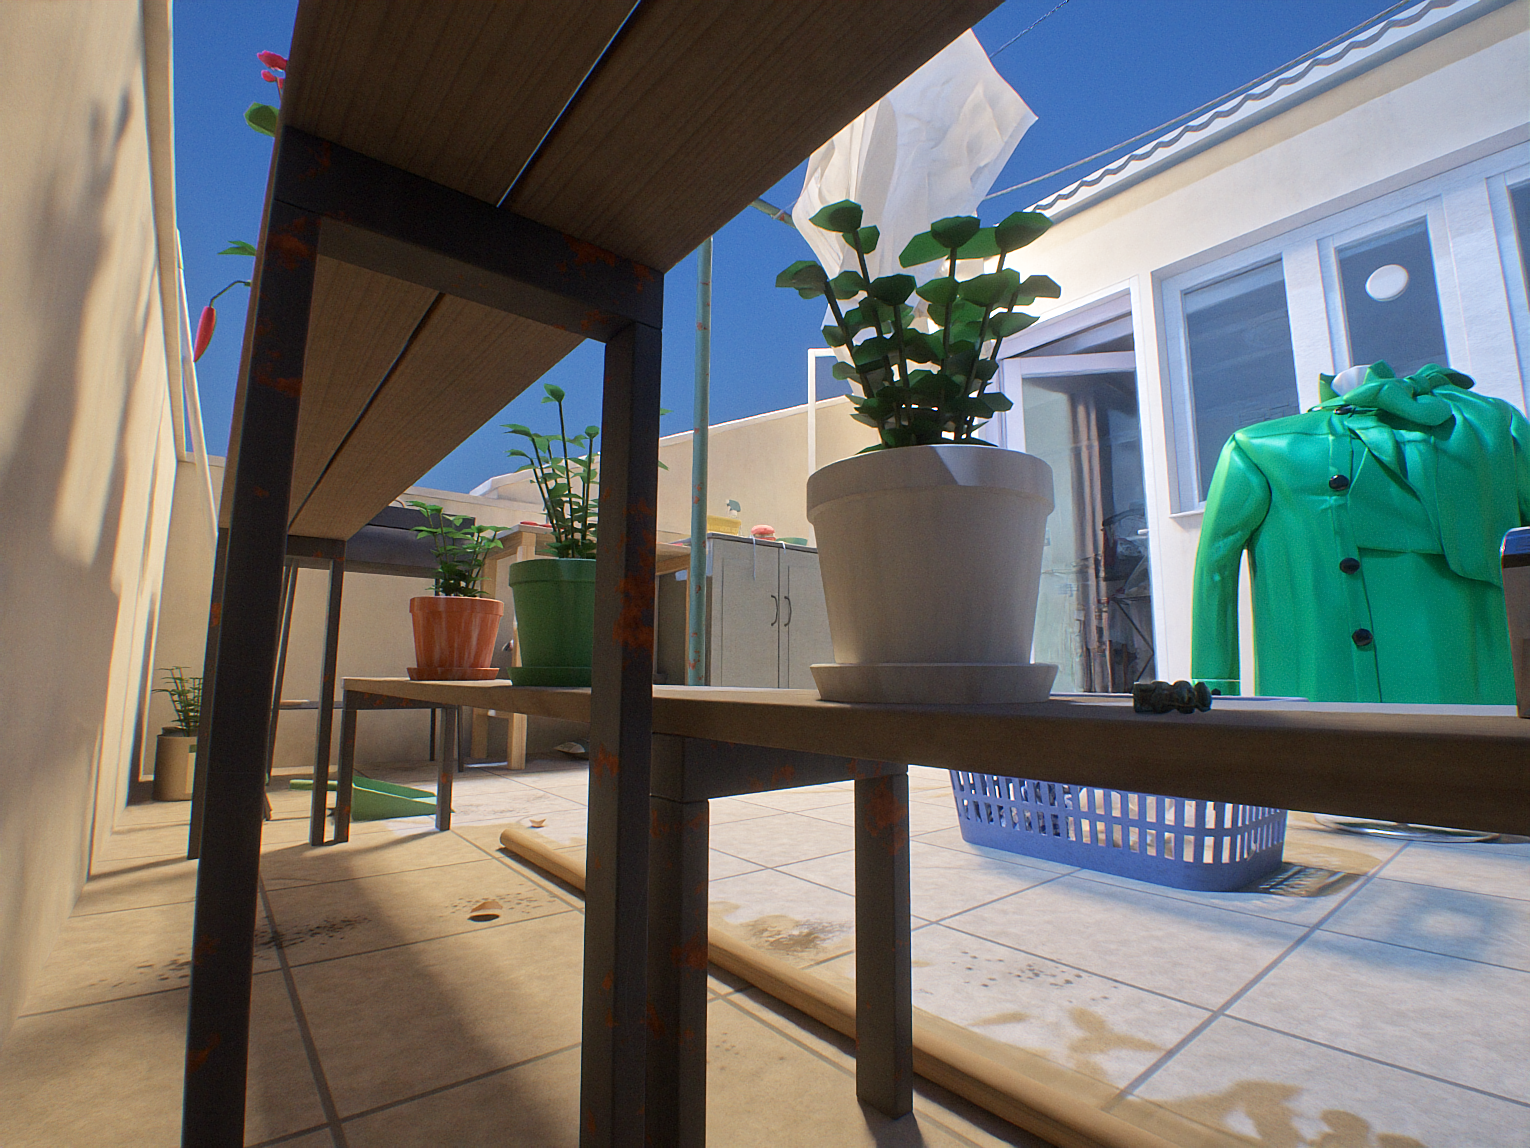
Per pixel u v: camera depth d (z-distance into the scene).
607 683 0.402
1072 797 1.144
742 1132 0.475
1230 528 1.541
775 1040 0.600
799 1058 0.571
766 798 1.784
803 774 0.464
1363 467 1.368
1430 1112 0.476
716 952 0.743
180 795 1.633
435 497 2.602
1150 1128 0.473
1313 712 0.251
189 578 2.127
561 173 0.345
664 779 0.421
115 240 0.699
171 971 0.706
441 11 0.256
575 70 0.284
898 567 0.354
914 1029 0.557
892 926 0.505
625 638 0.392
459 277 0.369
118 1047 0.556
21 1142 0.432
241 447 0.288
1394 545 1.330
